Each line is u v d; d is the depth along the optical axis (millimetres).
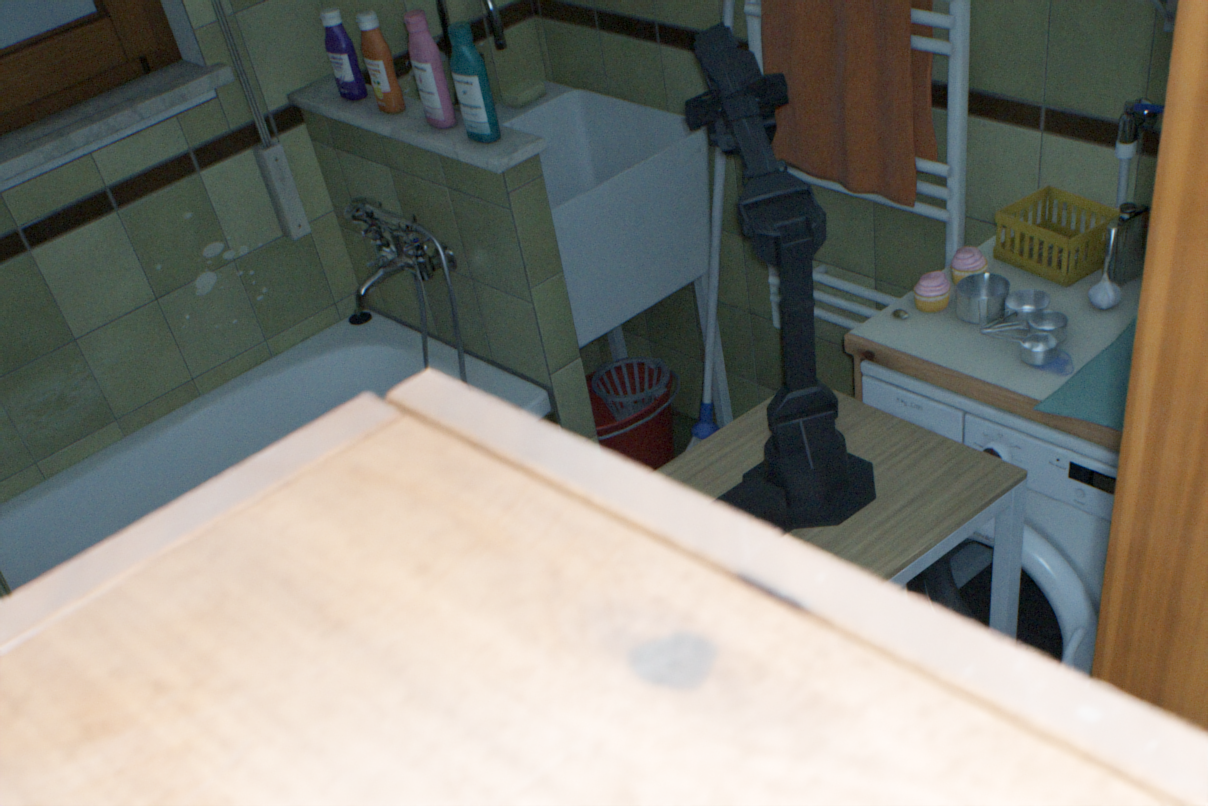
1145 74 2306
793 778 244
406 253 2940
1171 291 713
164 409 3123
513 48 3287
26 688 290
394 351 3200
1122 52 2310
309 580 302
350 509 319
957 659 261
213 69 2807
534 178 2667
